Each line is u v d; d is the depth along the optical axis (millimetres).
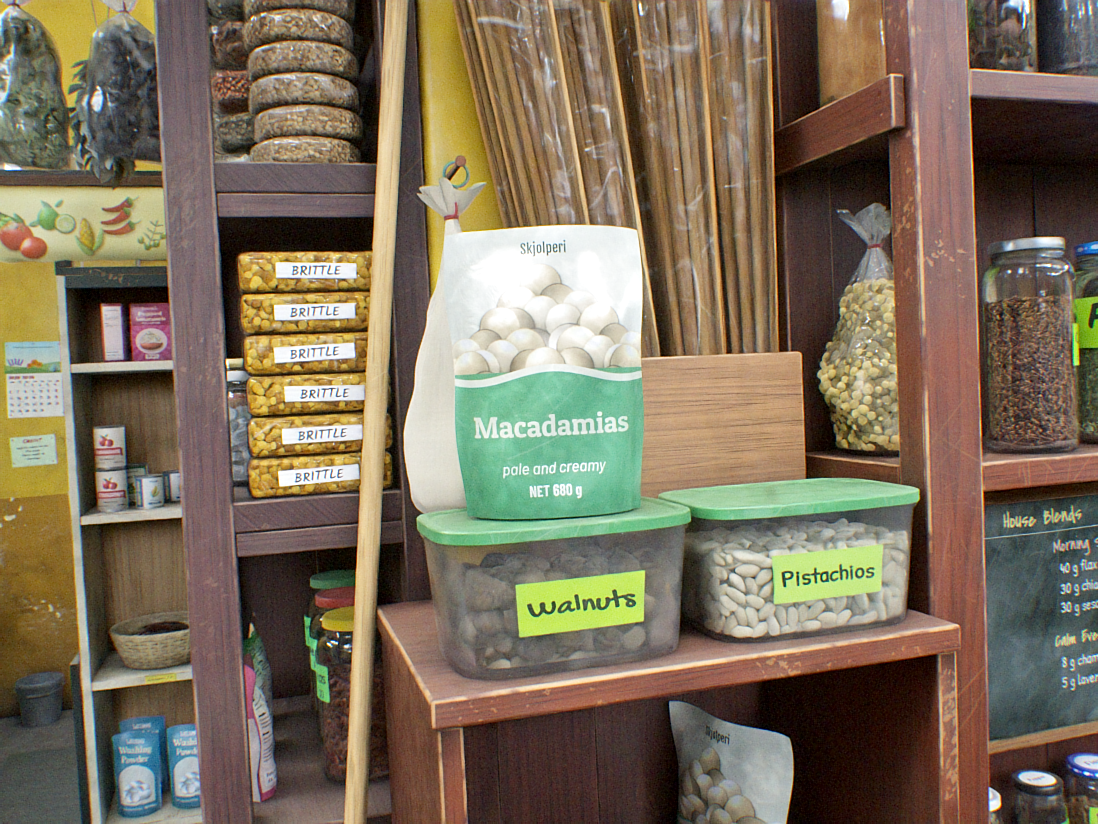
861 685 1050
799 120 1118
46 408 4888
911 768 974
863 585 915
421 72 1136
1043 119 1080
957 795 937
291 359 1106
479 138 1152
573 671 836
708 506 892
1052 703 1365
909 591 1001
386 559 1573
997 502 1321
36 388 4873
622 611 846
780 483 1052
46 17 4846
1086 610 1379
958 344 973
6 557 4850
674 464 1052
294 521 1103
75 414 2425
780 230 1204
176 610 2765
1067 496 1357
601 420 872
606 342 866
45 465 4894
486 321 877
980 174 1320
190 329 1063
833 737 1107
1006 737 1341
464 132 1146
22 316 4848
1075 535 1370
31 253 2356
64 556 4928
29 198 2350
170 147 1052
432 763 818
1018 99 995
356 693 1087
